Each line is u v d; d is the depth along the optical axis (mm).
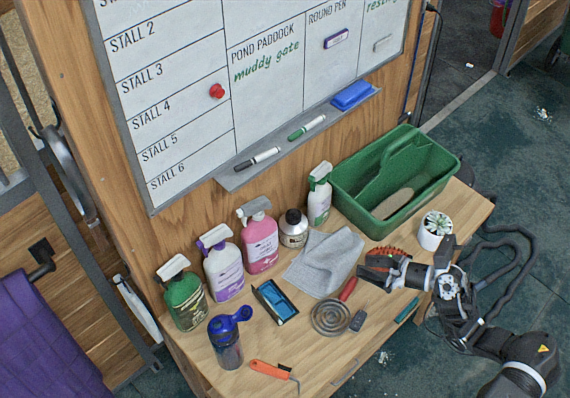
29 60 3486
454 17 3959
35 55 679
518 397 779
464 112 3147
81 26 660
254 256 1311
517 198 2665
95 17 653
